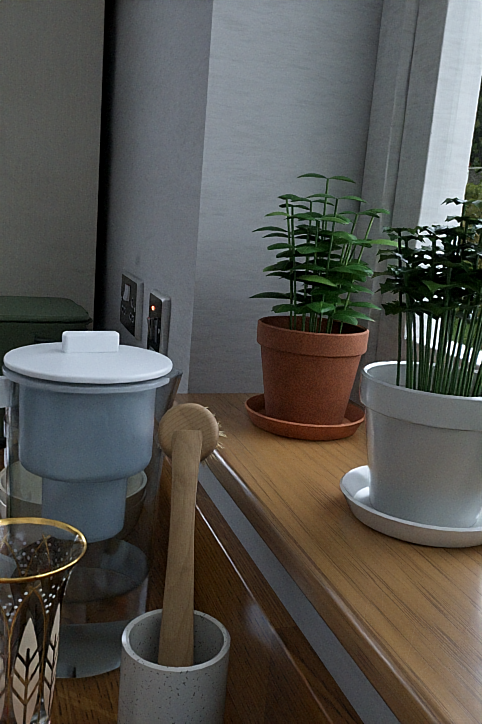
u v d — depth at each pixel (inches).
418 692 12.43
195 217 29.89
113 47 52.03
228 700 22.17
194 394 30.62
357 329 27.39
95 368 20.82
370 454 19.11
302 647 18.36
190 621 18.65
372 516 18.22
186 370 30.98
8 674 17.63
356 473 20.96
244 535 23.49
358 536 18.17
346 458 24.00
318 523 18.74
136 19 43.35
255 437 25.44
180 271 32.24
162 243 35.85
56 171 50.71
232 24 28.16
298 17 28.88
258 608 20.12
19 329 41.97
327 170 30.60
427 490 17.99
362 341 25.63
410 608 14.99
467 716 11.87
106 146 55.00
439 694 12.35
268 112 29.31
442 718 11.82
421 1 27.89
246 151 29.37
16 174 49.96
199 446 19.79
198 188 29.49
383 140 29.48
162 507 31.82
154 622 19.01
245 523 23.41
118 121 49.56
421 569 16.72
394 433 18.01
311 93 29.69
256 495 20.31
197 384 30.84
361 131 30.70
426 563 17.03
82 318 43.13
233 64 28.49
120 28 49.08
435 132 27.22
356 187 31.17
